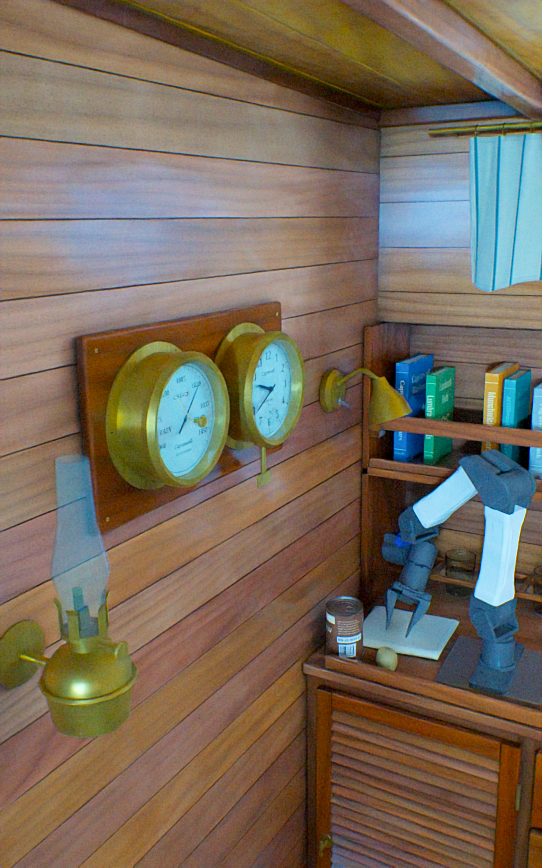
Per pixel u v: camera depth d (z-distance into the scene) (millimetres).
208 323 1254
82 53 994
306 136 1486
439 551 2092
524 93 1361
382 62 1321
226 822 1526
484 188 1587
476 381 1944
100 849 1207
